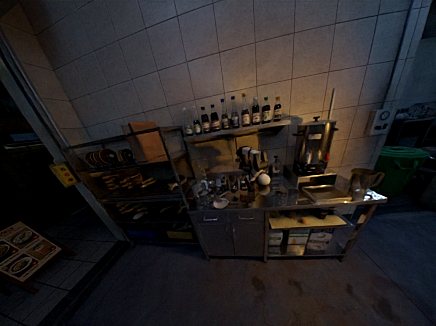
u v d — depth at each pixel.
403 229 1.150
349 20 0.713
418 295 0.713
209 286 1.041
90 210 2.720
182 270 1.206
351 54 0.784
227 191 1.057
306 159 0.856
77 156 1.157
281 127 0.932
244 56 0.867
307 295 0.870
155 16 0.819
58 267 1.407
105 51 0.946
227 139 1.159
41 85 0.974
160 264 1.298
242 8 0.754
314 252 1.033
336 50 0.787
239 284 1.020
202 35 0.841
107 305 0.994
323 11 0.712
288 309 0.820
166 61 0.935
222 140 1.169
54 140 1.031
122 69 0.993
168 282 1.118
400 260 0.924
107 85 1.063
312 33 0.766
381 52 0.755
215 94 1.001
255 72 0.903
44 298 1.079
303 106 0.962
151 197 1.091
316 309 0.790
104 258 1.461
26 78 0.845
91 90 1.098
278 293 0.916
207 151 1.237
